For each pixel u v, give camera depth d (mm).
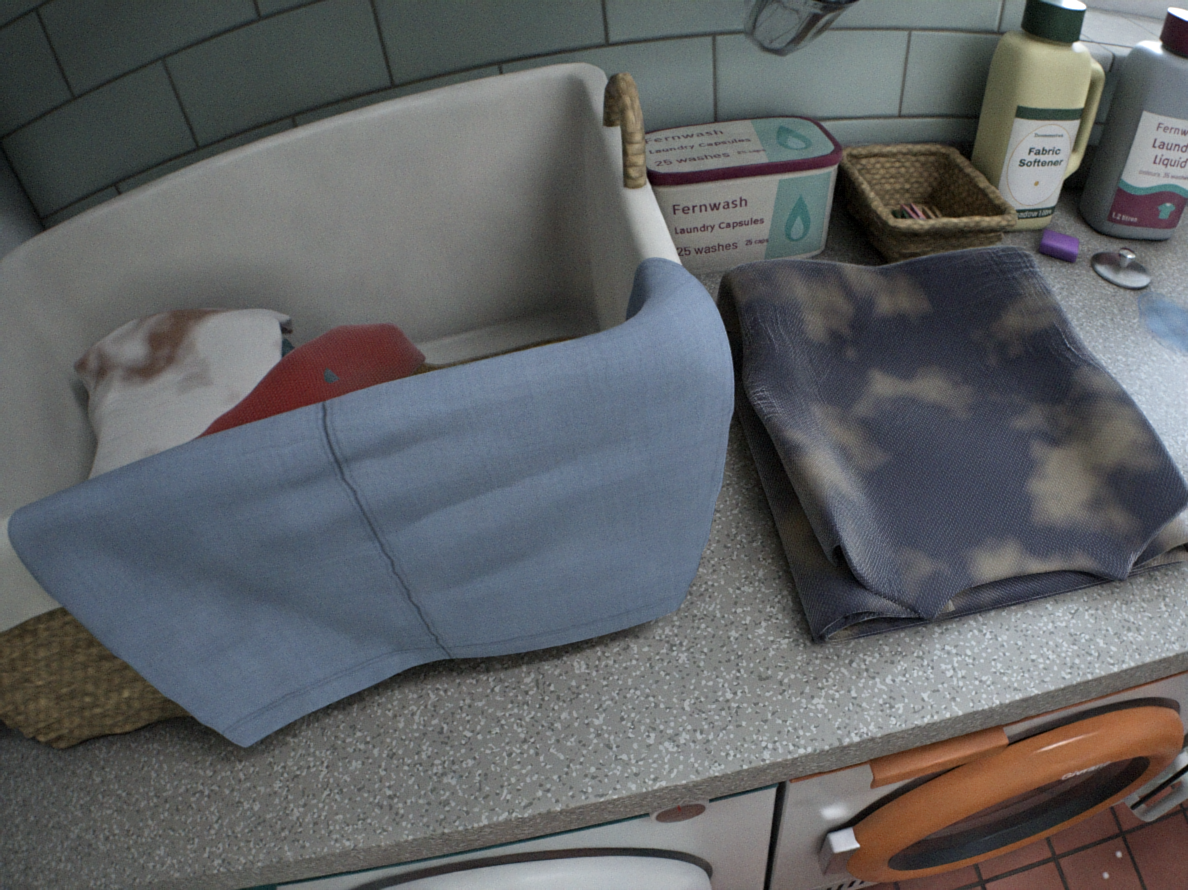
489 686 455
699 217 619
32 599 280
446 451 288
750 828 731
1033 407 553
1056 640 475
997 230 641
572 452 308
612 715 446
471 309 599
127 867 383
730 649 470
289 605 339
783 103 659
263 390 444
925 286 593
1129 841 1305
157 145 495
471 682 456
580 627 420
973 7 594
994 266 579
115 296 464
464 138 479
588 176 489
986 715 463
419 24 502
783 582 496
